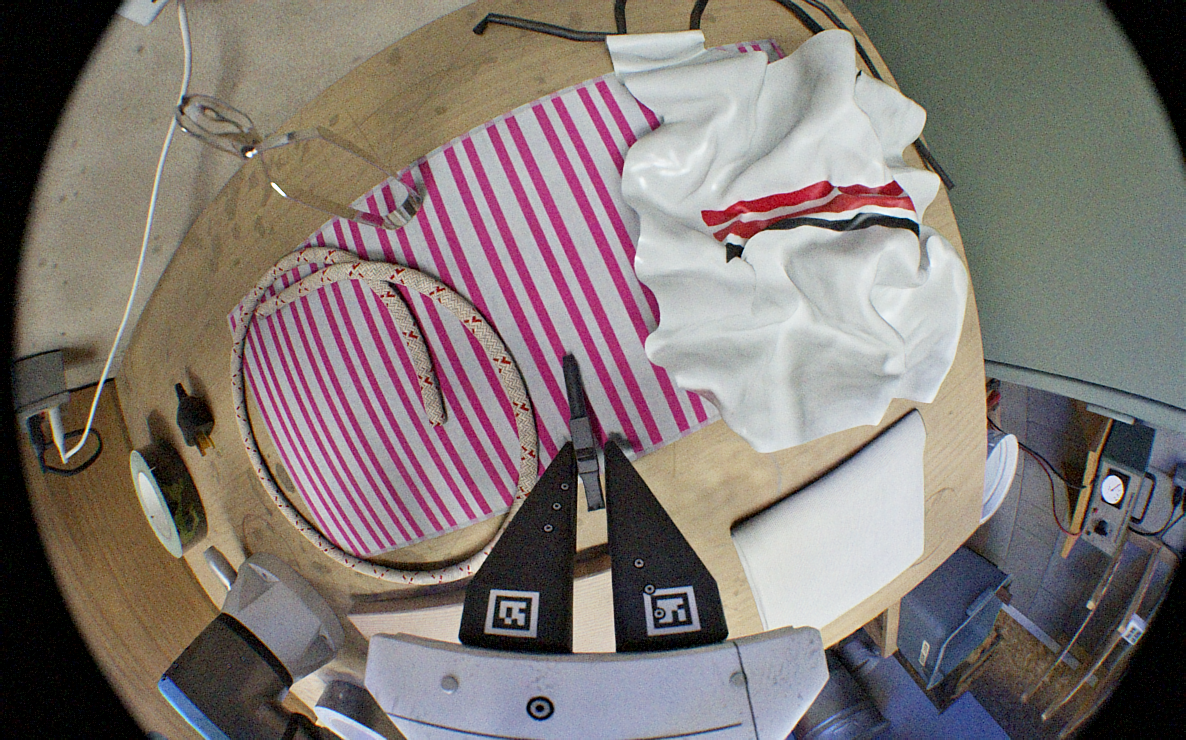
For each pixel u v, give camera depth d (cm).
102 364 13.3
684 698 7.7
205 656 8.1
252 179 17.4
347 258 18.0
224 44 7.1
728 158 17.7
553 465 18.0
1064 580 34.7
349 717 19.1
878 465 21.6
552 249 19.8
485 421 20.7
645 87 15.9
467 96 18.3
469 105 18.4
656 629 10.5
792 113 15.3
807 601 23.8
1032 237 15.9
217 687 6.7
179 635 12.2
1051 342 16.7
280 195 18.0
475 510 21.4
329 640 20.3
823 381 17.7
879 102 15.8
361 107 17.7
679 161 16.8
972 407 23.6
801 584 23.4
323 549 20.2
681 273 17.4
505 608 10.9
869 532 23.4
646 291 20.4
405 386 20.2
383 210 18.7
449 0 16.2
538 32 17.0
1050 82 7.0
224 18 5.5
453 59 17.8
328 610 21.8
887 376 16.3
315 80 15.9
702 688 8.0
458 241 19.3
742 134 16.4
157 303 17.3
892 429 22.3
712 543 22.9
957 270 16.2
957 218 23.9
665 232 16.5
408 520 21.2
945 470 24.1
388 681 7.2
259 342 19.0
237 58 8.9
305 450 20.2
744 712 7.1
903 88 21.9
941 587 64.7
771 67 16.0
